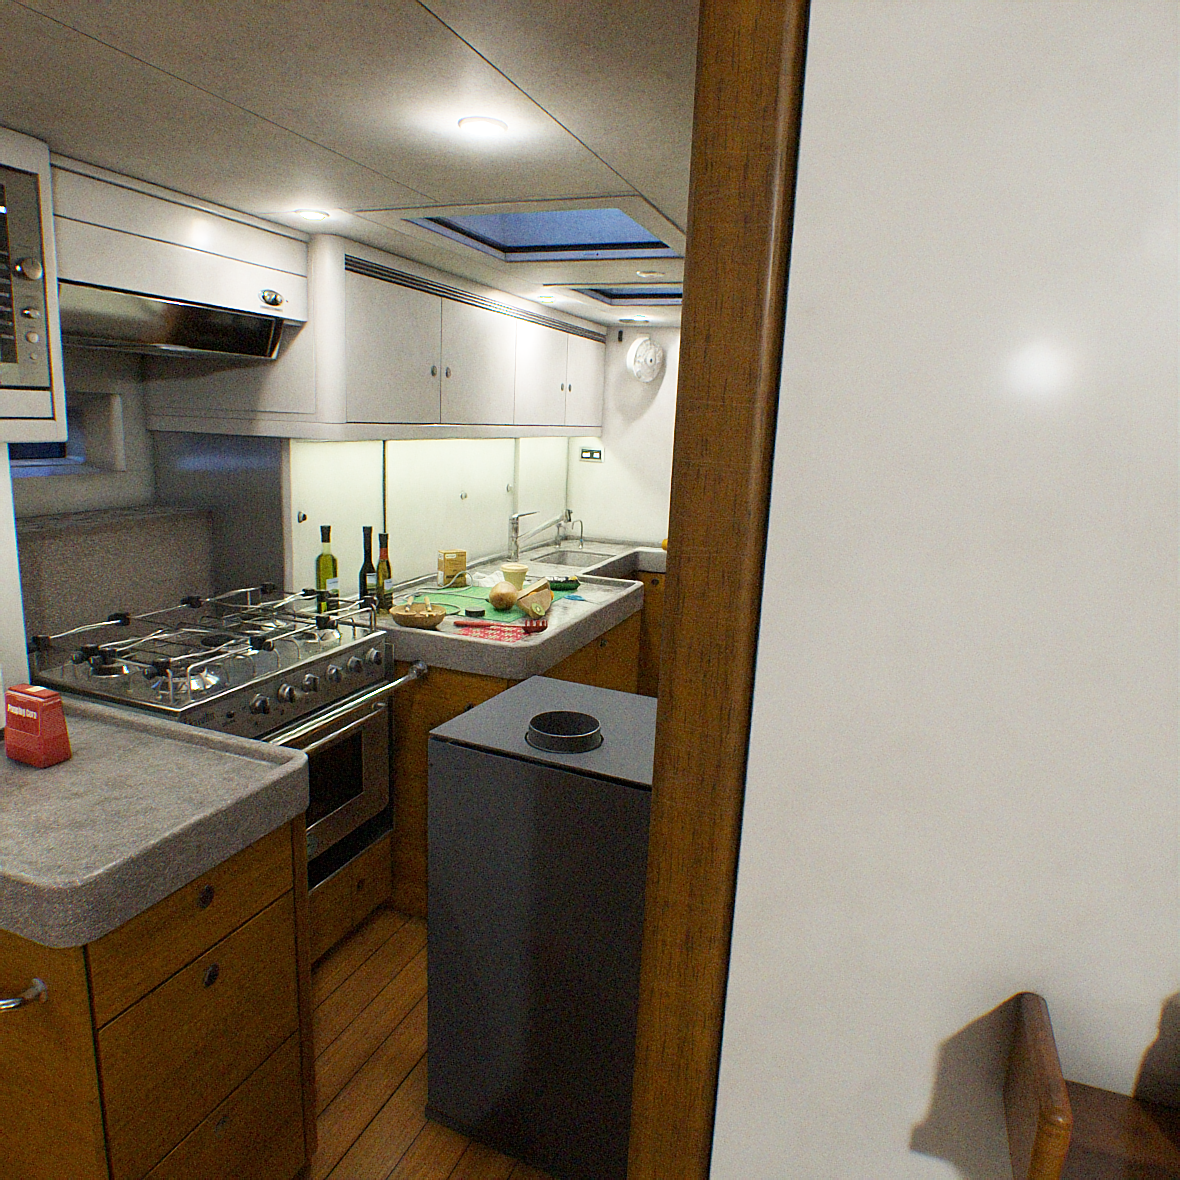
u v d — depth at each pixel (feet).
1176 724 1.363
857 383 1.453
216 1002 4.520
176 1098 4.308
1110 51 1.239
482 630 8.486
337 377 7.799
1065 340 1.328
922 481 1.442
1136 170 1.254
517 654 7.649
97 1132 3.851
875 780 1.560
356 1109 6.198
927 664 1.491
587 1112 5.509
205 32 3.465
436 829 5.662
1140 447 1.316
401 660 8.095
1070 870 1.461
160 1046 4.171
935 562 1.457
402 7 3.195
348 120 4.501
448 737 5.529
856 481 1.481
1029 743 1.451
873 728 1.545
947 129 1.336
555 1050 5.538
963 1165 1.625
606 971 5.255
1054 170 1.293
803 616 1.556
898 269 1.398
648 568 13.518
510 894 5.482
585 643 8.943
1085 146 1.273
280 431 8.029
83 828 4.230
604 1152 5.505
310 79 3.945
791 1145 1.756
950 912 1.551
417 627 8.311
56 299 5.183
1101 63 1.246
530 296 10.994
